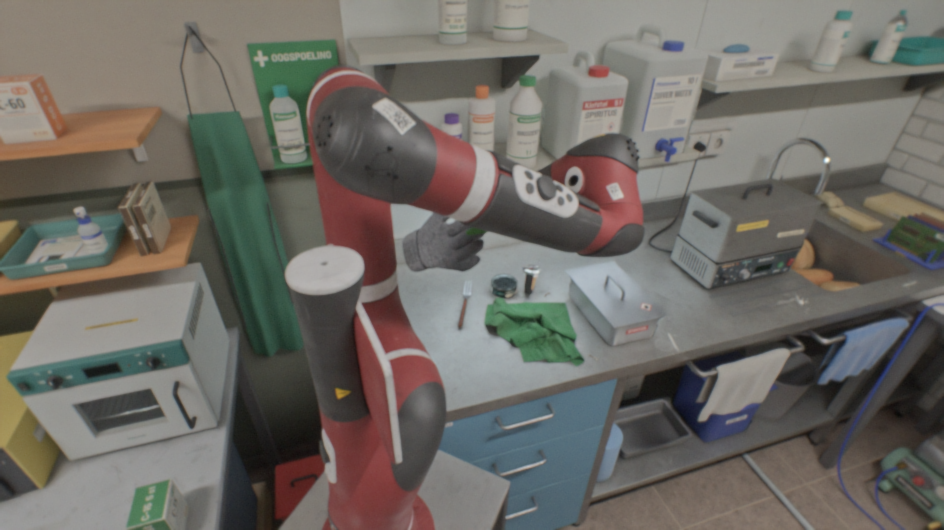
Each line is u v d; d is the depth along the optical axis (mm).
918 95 1933
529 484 1416
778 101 1730
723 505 1830
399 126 461
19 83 898
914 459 1784
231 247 1380
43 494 1090
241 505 1508
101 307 1161
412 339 755
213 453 1177
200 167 1239
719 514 1801
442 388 704
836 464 1974
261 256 1426
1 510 1059
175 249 1176
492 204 531
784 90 1711
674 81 1264
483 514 894
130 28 1061
